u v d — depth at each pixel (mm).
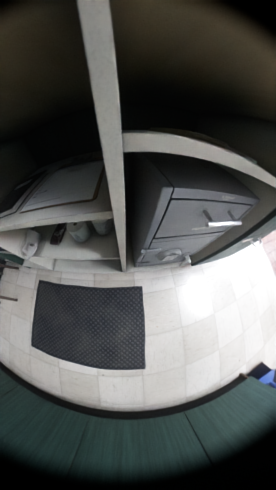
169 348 331
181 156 240
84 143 412
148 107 253
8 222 174
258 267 421
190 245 329
